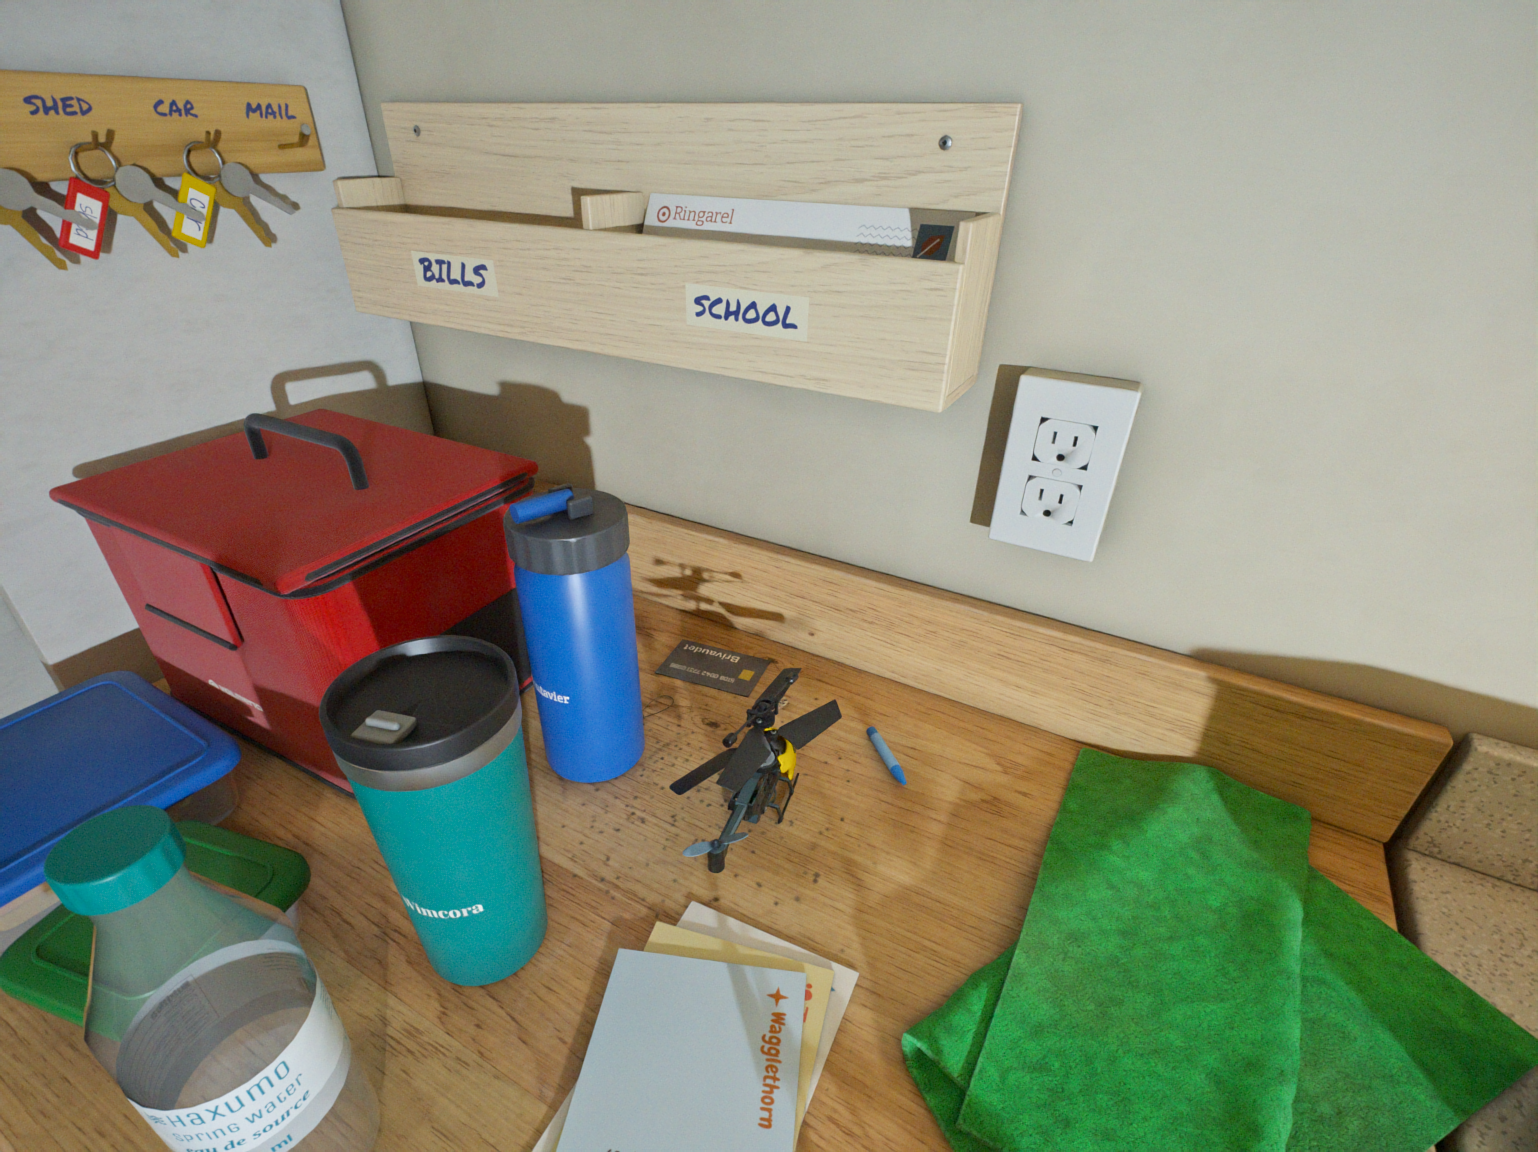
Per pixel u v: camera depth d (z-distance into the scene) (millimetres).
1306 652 489
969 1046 375
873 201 484
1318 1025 395
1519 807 454
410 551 482
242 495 505
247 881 408
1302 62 368
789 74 483
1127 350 461
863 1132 353
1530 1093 372
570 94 564
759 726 477
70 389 541
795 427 599
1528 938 444
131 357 567
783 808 517
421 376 787
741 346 500
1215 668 513
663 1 501
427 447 584
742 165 515
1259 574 482
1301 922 446
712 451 650
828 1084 371
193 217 552
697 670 651
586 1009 401
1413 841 493
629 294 524
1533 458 392
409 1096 364
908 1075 375
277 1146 289
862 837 501
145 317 568
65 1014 349
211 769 474
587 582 454
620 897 459
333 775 520
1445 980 417
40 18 478
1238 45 376
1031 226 456
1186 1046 377
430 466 552
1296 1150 346
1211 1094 358
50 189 503
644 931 440
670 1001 400
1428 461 414
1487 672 445
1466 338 384
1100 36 400
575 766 527
